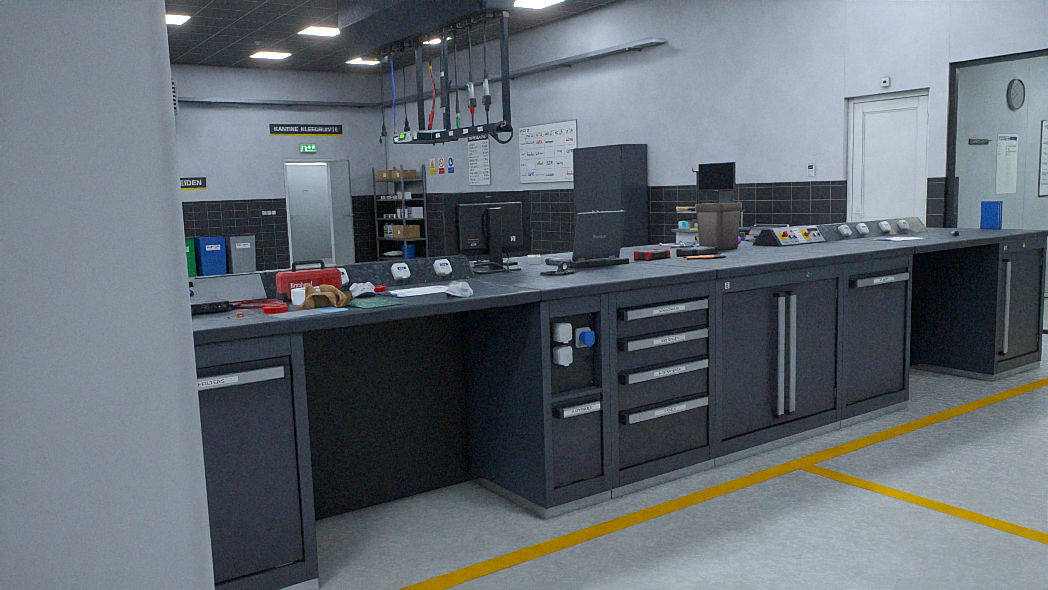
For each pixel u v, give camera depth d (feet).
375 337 12.311
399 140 24.980
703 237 16.969
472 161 48.373
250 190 52.667
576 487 12.011
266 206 53.300
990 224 20.185
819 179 29.472
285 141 53.647
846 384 15.514
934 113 25.856
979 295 18.724
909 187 27.103
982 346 18.784
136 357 1.136
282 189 53.812
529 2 36.436
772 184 31.126
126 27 1.093
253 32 41.081
